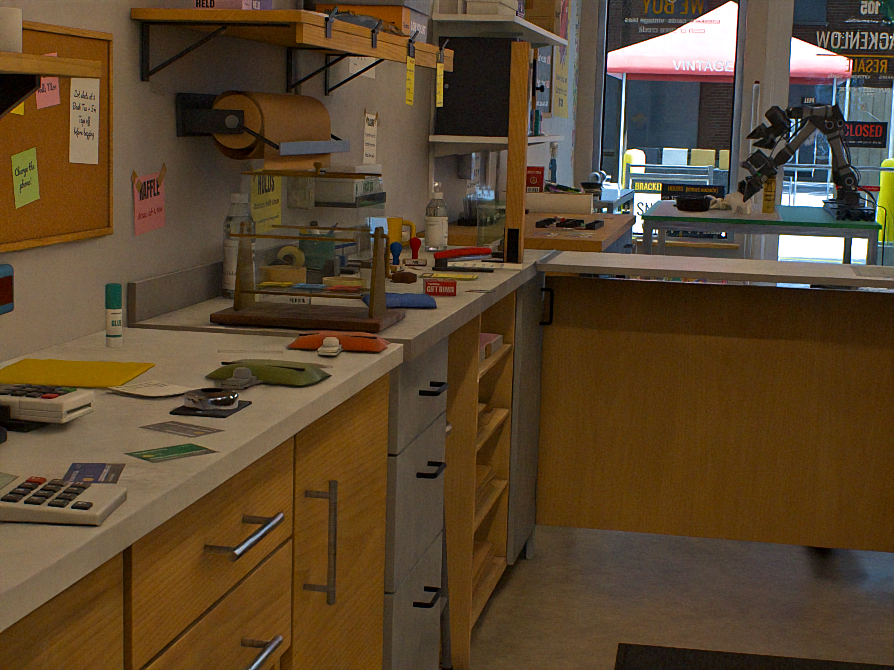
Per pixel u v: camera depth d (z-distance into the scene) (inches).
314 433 80.16
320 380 82.10
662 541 182.99
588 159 362.96
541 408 171.15
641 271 152.54
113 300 90.67
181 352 90.20
